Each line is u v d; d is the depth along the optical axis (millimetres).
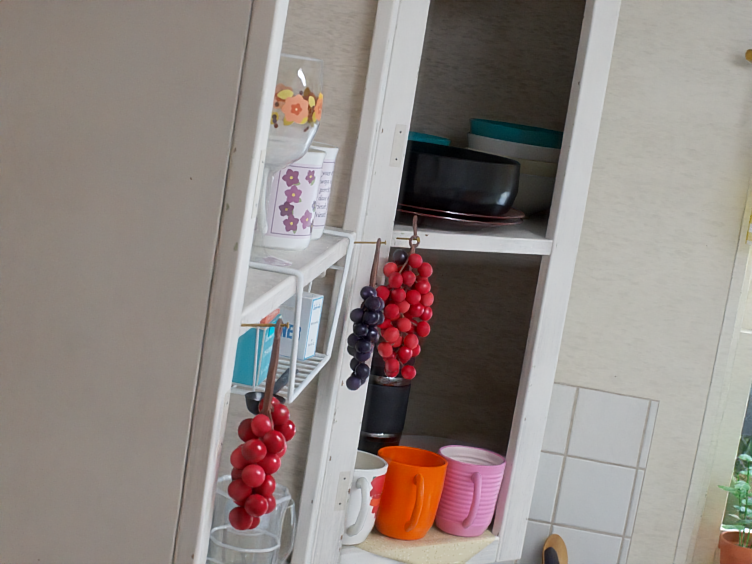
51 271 1078
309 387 1729
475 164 1806
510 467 1963
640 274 2239
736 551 2187
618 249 2238
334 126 1684
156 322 1073
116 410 1086
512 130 2057
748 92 2182
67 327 1082
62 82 1058
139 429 1085
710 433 2256
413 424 2311
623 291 2246
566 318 2262
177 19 1041
